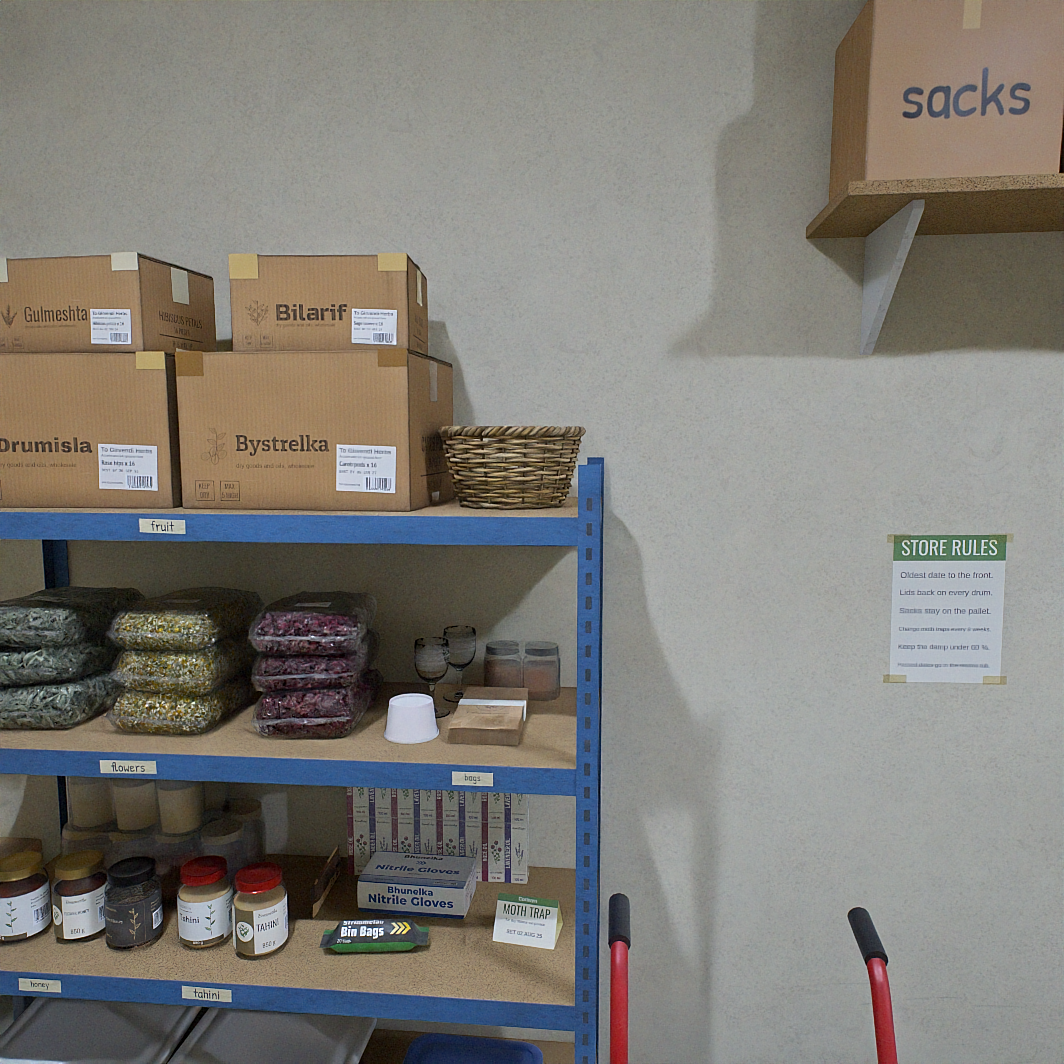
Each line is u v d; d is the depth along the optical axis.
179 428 1.428
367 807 1.782
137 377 1.422
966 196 1.355
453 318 1.726
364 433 1.378
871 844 1.765
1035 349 1.622
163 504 1.445
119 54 1.732
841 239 1.634
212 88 1.721
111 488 1.445
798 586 1.719
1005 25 1.331
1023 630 1.685
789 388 1.676
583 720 1.332
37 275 1.446
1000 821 1.733
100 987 1.477
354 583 1.812
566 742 1.461
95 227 1.779
